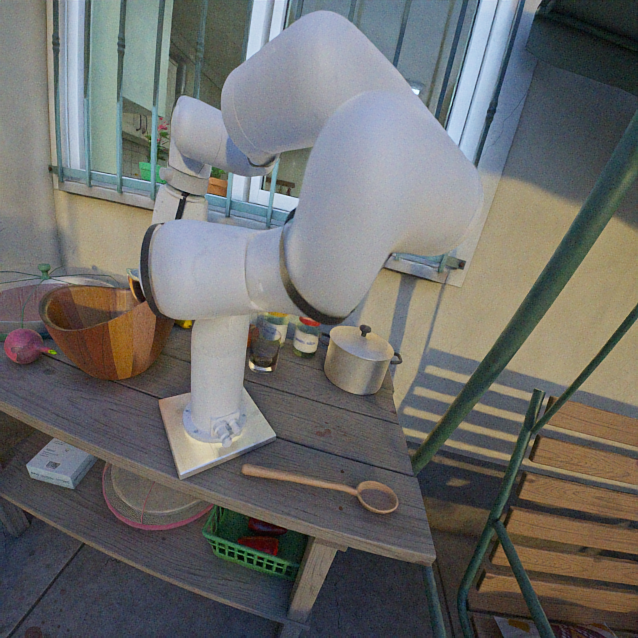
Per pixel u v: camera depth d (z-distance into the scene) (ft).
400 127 0.360
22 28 2.064
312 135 0.680
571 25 1.608
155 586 2.476
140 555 2.003
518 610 1.865
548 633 1.177
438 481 3.470
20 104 2.263
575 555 1.748
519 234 2.340
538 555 1.765
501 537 1.707
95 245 3.032
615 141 1.946
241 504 1.227
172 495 2.316
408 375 2.998
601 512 1.695
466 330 2.724
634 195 2.050
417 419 3.180
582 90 1.873
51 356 1.762
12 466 2.258
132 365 1.681
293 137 0.717
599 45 1.641
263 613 1.882
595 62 1.682
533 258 2.388
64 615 2.027
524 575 1.456
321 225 0.441
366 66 0.579
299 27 0.528
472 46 1.961
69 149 2.675
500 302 2.575
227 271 0.779
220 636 2.263
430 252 0.690
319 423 1.856
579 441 2.963
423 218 0.469
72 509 2.134
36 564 2.276
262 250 0.763
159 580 2.533
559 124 1.991
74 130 2.594
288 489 1.343
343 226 0.413
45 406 1.377
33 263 2.835
